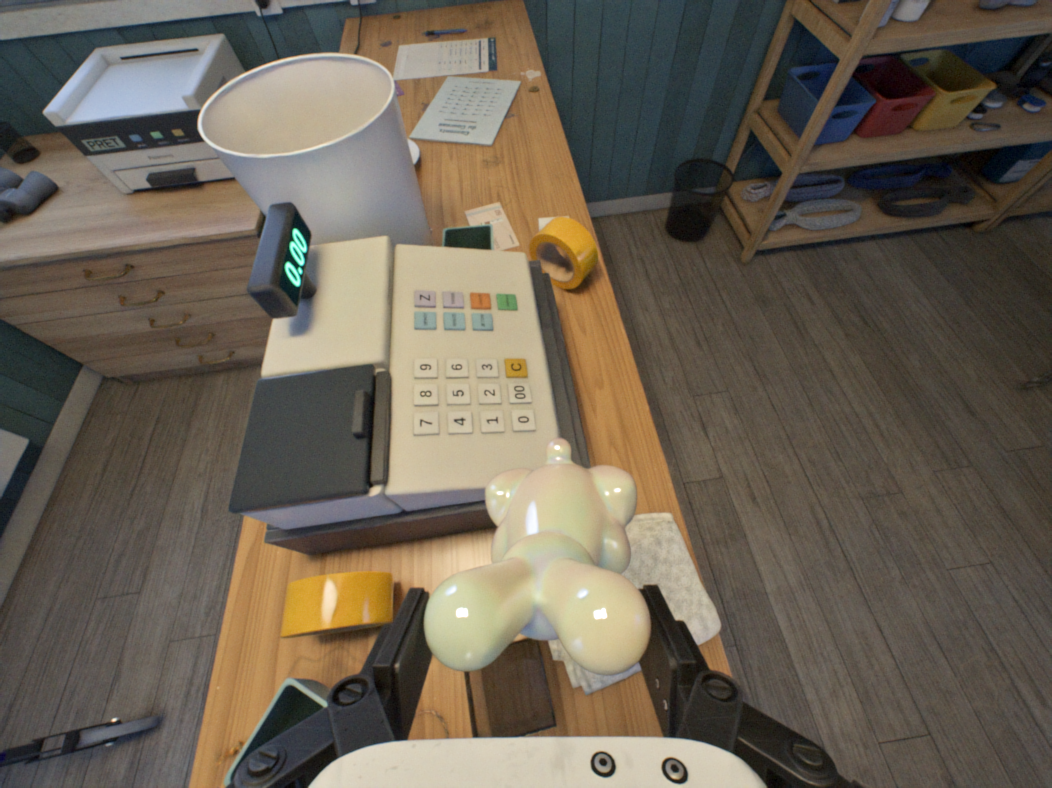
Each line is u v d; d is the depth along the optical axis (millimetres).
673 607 472
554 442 295
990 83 1520
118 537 1493
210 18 1349
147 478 1600
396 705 124
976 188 2043
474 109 1063
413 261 573
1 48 1340
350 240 601
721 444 1560
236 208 1270
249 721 465
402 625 137
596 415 630
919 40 1253
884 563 1338
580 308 734
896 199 1967
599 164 1959
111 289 1352
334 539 493
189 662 1292
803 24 1439
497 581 153
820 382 1668
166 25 1345
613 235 2139
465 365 498
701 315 1861
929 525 1387
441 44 1260
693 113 1813
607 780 84
